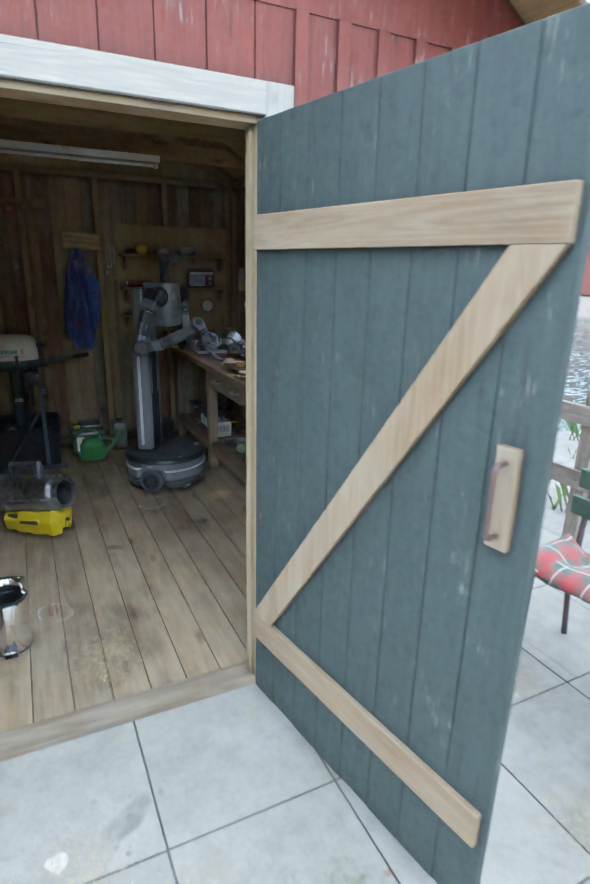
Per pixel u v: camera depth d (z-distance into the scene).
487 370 1.131
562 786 1.830
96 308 4.806
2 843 1.601
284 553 1.888
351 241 1.364
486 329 1.095
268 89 1.657
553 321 1.003
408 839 1.578
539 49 0.948
